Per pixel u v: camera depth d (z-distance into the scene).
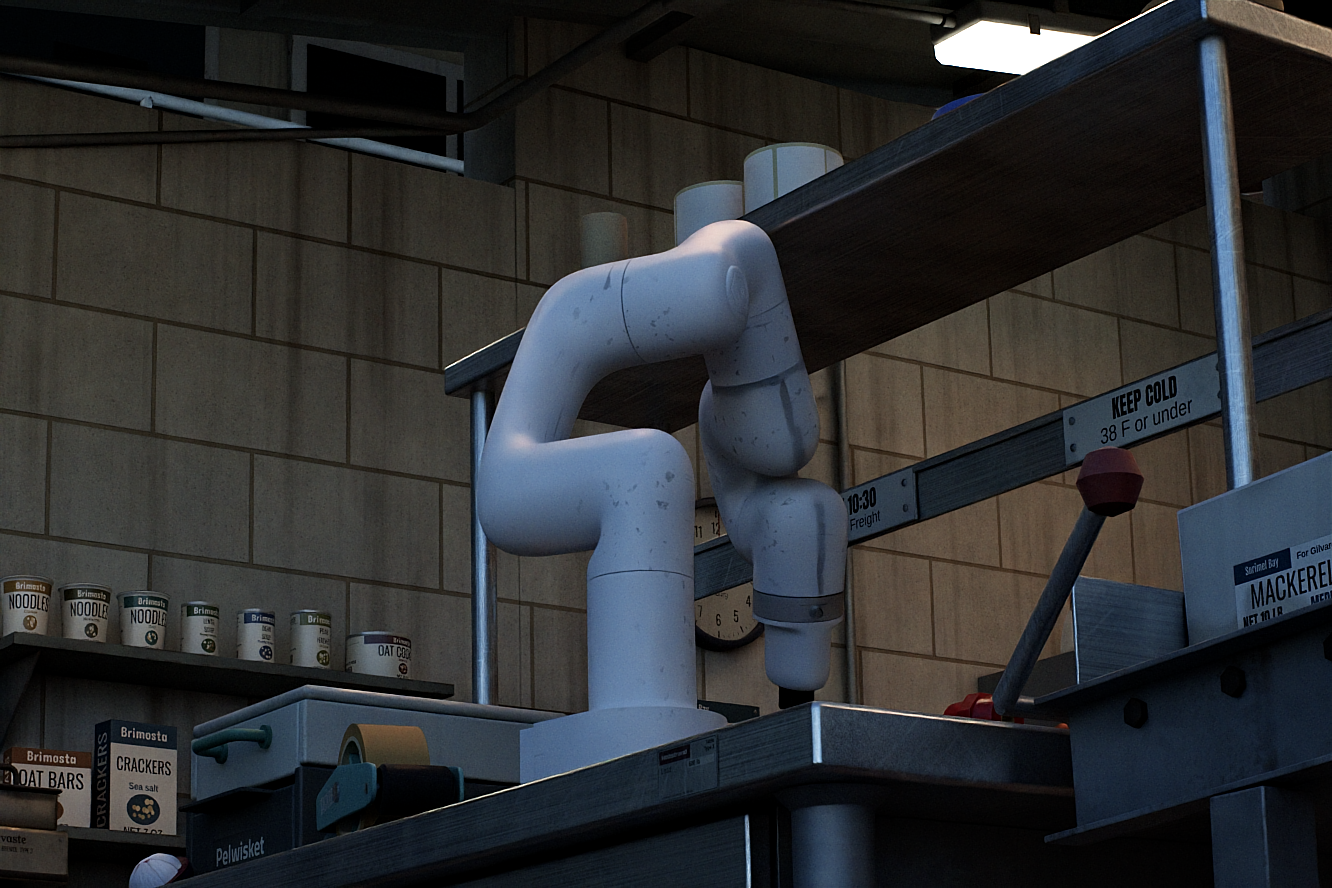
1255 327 7.185
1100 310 6.881
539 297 5.959
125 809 5.044
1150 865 1.898
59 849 4.626
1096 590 1.751
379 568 5.609
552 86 6.091
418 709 2.496
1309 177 7.483
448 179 5.891
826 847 1.663
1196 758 1.615
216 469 5.451
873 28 6.404
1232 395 2.063
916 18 5.596
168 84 5.477
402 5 5.923
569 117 6.100
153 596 5.154
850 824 1.667
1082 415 2.536
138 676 5.194
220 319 5.523
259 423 5.524
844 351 2.816
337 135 5.738
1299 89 2.227
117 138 5.451
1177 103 2.250
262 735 2.471
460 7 5.994
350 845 2.038
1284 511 1.731
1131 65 2.179
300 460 5.559
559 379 2.364
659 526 2.205
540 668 5.771
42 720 5.143
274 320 5.590
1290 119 2.284
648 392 2.925
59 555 5.230
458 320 5.833
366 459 5.643
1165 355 6.977
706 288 2.350
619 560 2.201
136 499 5.342
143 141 5.487
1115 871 1.879
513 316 5.912
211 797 2.475
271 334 5.580
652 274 2.371
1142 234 7.020
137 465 5.358
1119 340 6.897
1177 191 2.429
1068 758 1.736
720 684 6.014
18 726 5.114
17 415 5.240
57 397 5.293
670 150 6.236
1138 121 2.283
